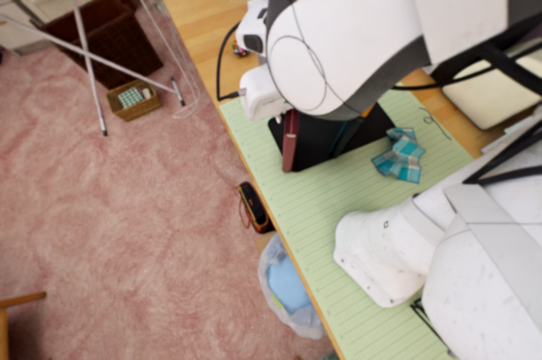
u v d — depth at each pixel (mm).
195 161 1364
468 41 66
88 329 1038
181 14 746
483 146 534
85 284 1112
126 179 1327
